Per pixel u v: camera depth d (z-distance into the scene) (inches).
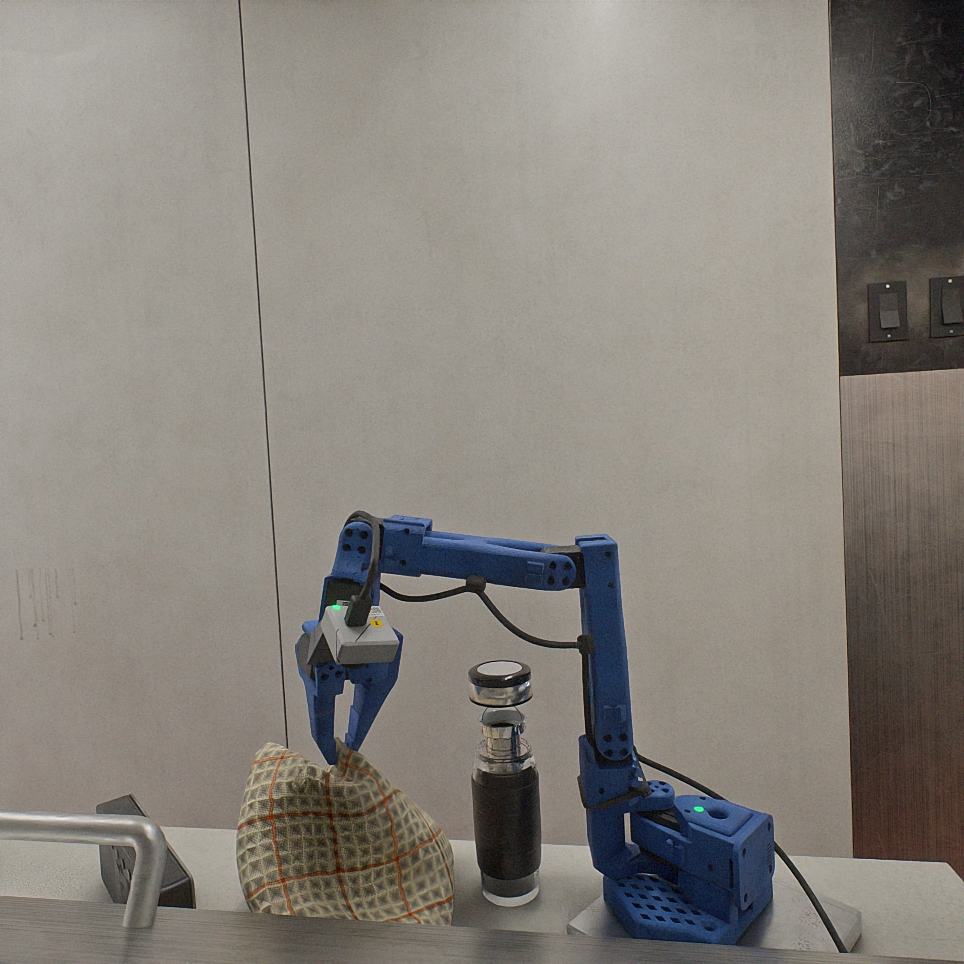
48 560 65.68
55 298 64.17
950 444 51.97
